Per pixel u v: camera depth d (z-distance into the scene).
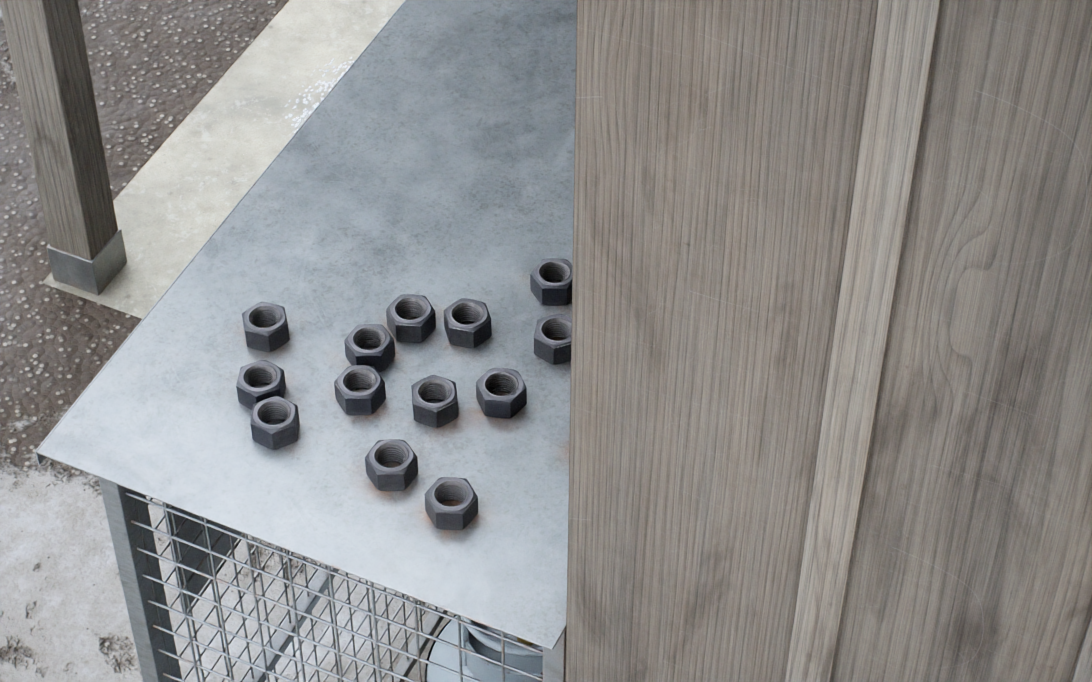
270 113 4.678
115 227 4.296
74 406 2.481
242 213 2.694
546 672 2.348
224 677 2.681
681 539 2.076
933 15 1.547
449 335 2.536
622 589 2.168
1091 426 1.754
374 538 2.356
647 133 1.750
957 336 1.752
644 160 1.771
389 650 3.559
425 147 2.775
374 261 2.638
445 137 2.788
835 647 2.074
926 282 1.728
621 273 1.870
